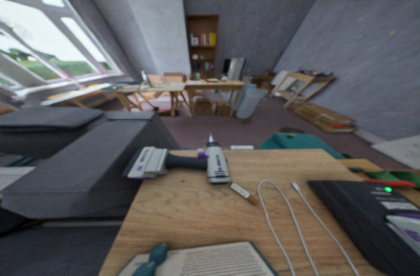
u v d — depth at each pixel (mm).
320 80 1610
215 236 158
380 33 1176
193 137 1324
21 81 1247
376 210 144
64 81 1720
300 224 170
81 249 357
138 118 322
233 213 182
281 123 1614
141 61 2725
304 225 169
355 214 151
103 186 167
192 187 218
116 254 144
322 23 1740
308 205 190
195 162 222
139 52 2538
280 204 193
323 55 1733
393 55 1098
